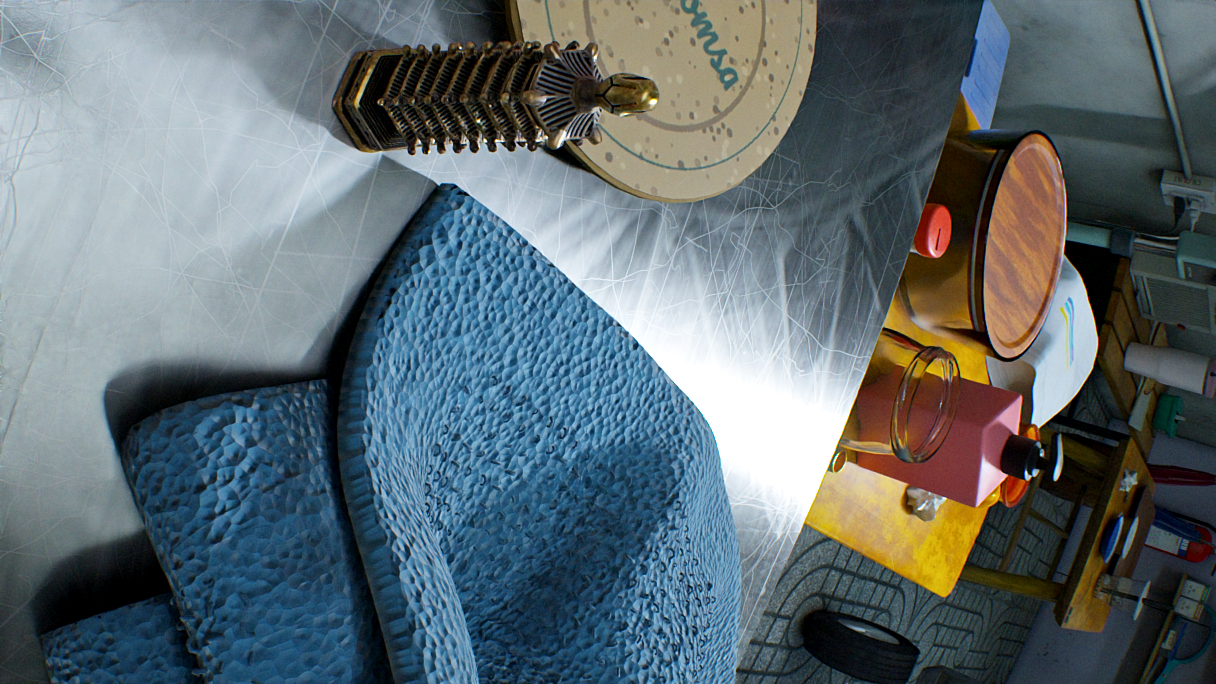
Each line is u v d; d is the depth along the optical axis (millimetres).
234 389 137
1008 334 703
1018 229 676
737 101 187
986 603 2588
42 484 117
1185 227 1543
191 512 110
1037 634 3096
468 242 153
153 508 110
